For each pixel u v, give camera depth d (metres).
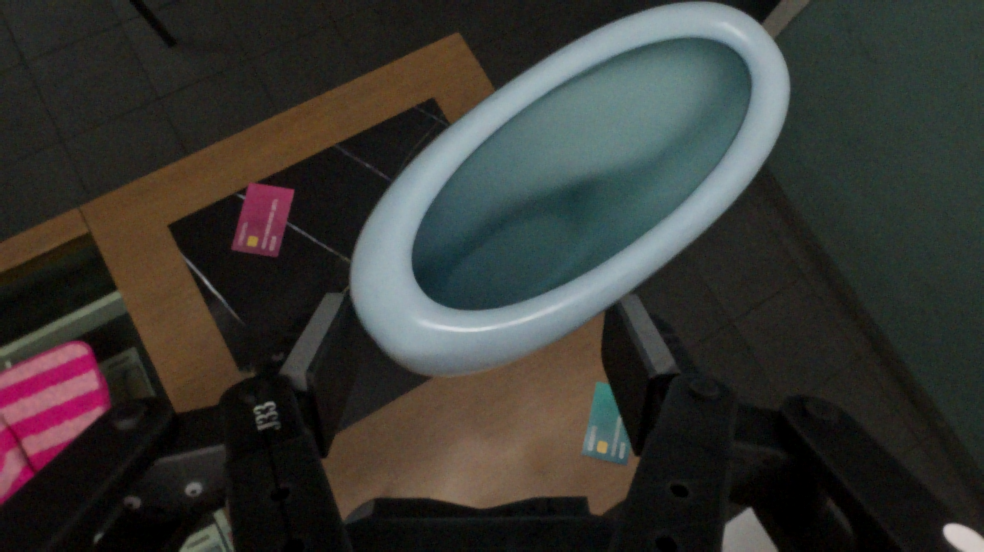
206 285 0.602
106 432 0.083
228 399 0.091
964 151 1.113
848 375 1.598
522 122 0.150
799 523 0.093
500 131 0.143
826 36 1.258
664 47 0.139
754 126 0.110
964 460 1.525
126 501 0.086
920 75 1.115
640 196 0.219
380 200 0.108
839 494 0.077
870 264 1.478
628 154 0.214
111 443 0.081
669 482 0.070
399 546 0.067
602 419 0.607
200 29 1.668
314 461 0.072
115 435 0.083
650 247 0.105
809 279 1.654
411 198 0.102
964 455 1.515
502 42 1.745
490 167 0.174
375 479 0.575
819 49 1.291
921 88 1.126
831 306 1.641
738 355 1.583
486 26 1.753
